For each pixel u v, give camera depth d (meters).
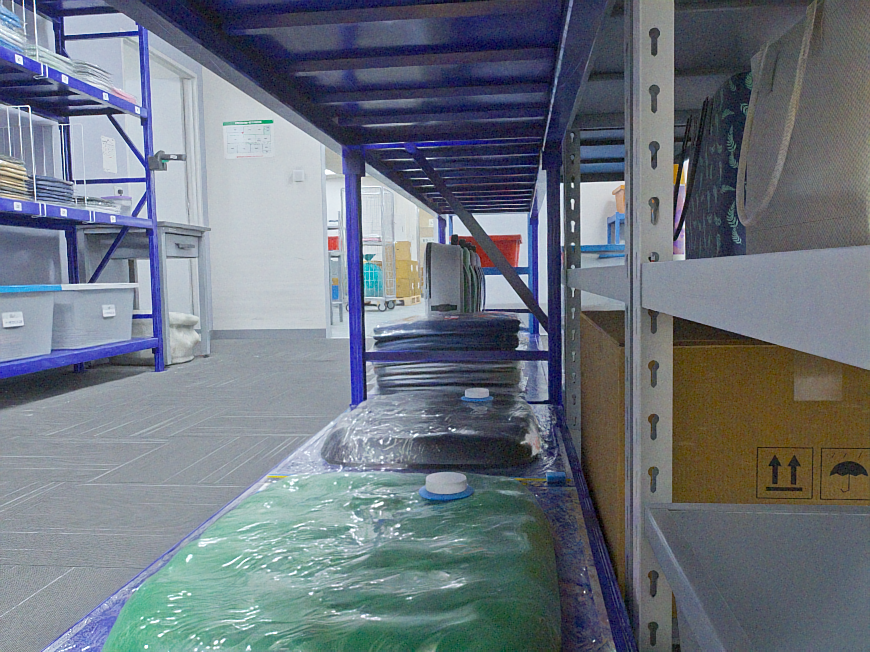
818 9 0.816
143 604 0.592
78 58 4.136
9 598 1.131
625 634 0.615
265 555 0.681
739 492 0.753
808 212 0.832
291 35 0.964
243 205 5.802
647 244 0.673
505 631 0.540
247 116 5.743
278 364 4.118
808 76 0.846
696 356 0.749
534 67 1.138
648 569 0.697
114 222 3.476
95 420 2.567
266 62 1.083
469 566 0.656
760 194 0.976
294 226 5.768
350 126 1.482
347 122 1.468
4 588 1.168
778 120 0.923
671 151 0.665
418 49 1.035
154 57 5.070
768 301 0.316
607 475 0.875
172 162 5.663
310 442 1.348
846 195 0.756
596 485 1.036
